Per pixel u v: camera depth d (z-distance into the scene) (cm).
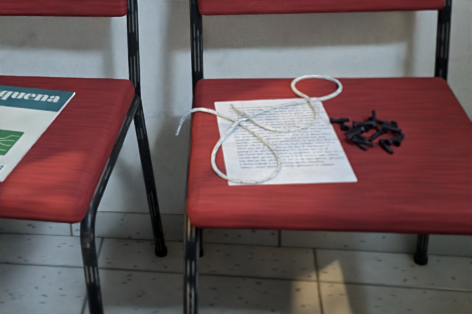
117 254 158.8
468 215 92.2
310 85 125.4
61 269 155.8
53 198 101.3
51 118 120.9
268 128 112.6
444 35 124.4
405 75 137.7
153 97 148.6
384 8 123.1
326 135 110.3
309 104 119.3
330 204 95.3
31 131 117.4
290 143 109.0
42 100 127.0
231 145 109.8
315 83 125.9
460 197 94.5
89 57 147.5
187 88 146.5
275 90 124.7
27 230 166.9
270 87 125.8
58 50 148.1
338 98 120.5
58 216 101.0
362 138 106.3
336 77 128.0
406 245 151.6
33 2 133.2
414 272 147.4
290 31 138.2
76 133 116.6
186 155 152.6
